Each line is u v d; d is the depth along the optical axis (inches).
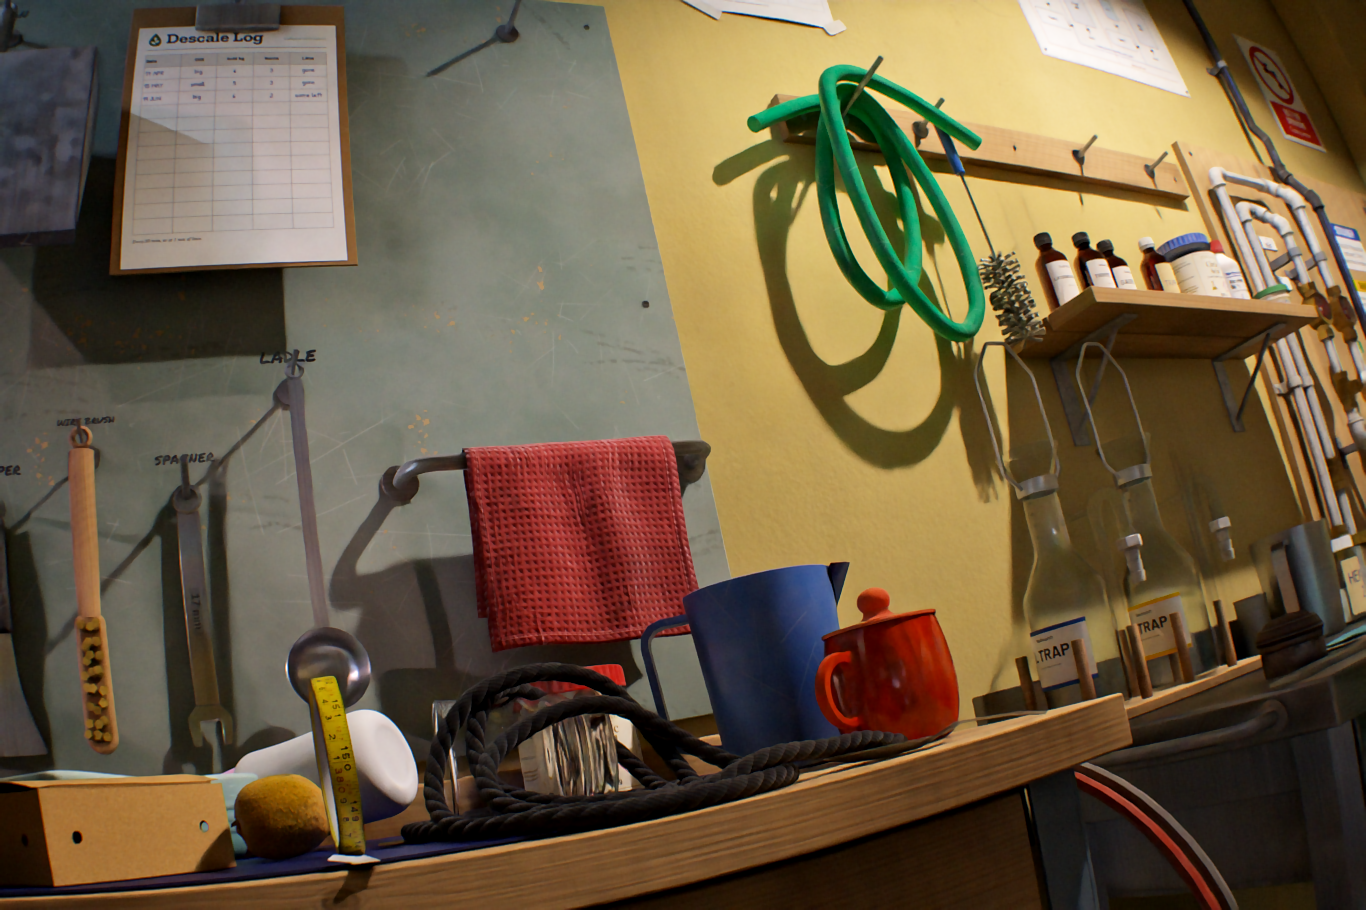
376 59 41.63
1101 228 57.94
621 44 47.93
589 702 23.53
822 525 43.10
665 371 41.89
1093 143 60.89
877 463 45.27
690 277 44.71
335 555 34.43
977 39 59.72
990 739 21.59
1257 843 29.84
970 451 47.65
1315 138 78.23
